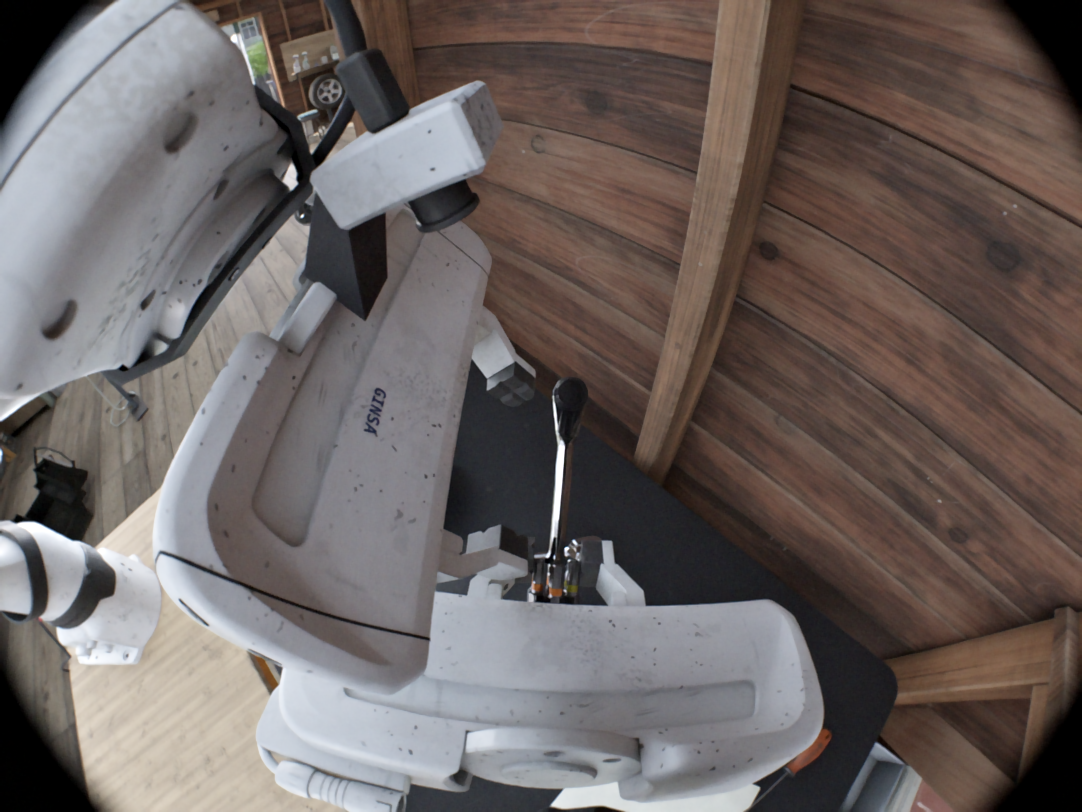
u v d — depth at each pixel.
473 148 0.068
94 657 0.330
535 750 0.088
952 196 0.202
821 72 0.223
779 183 0.323
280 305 2.103
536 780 0.100
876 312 0.317
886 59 0.179
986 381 0.246
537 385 0.968
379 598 0.088
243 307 2.134
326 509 0.088
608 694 0.117
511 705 0.112
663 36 0.297
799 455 0.498
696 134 0.354
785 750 0.083
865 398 0.375
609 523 0.543
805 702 0.098
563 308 0.719
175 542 0.051
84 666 0.323
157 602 0.405
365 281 0.103
